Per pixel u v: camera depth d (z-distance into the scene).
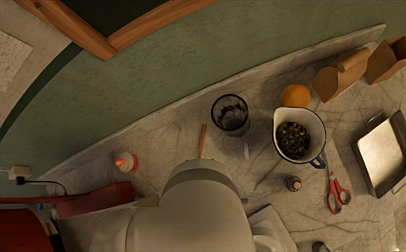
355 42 0.446
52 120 0.344
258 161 0.515
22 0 0.094
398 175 0.370
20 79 0.200
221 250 0.090
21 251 0.193
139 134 0.589
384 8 0.304
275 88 0.538
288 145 0.468
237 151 0.535
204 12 0.254
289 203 0.472
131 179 0.603
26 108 0.263
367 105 0.453
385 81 0.442
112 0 0.167
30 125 0.314
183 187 0.147
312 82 0.512
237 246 0.094
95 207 0.515
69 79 0.267
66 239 0.358
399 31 0.453
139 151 0.613
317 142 0.395
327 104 0.490
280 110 0.396
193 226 0.104
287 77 0.535
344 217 0.419
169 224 0.108
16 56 0.160
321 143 0.366
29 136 0.348
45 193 0.987
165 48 0.303
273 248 0.381
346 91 0.479
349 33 0.408
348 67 0.325
